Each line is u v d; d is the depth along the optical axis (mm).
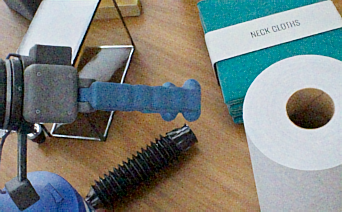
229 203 625
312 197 429
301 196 430
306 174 389
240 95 644
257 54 679
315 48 666
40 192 456
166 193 651
